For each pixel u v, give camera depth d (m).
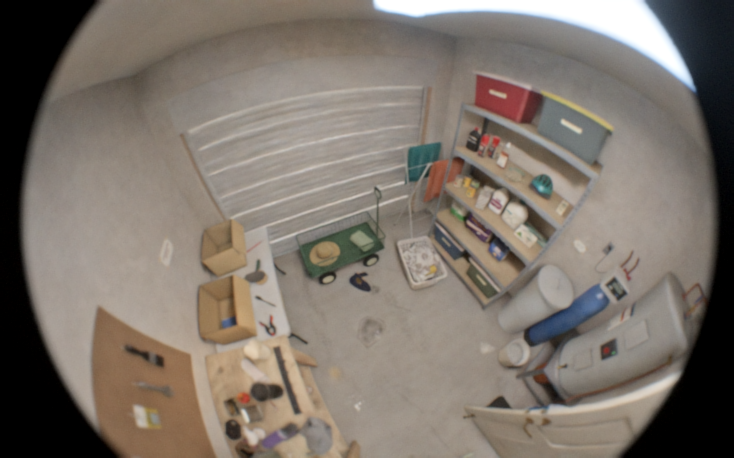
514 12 0.425
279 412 0.648
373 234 2.357
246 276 1.336
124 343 0.275
